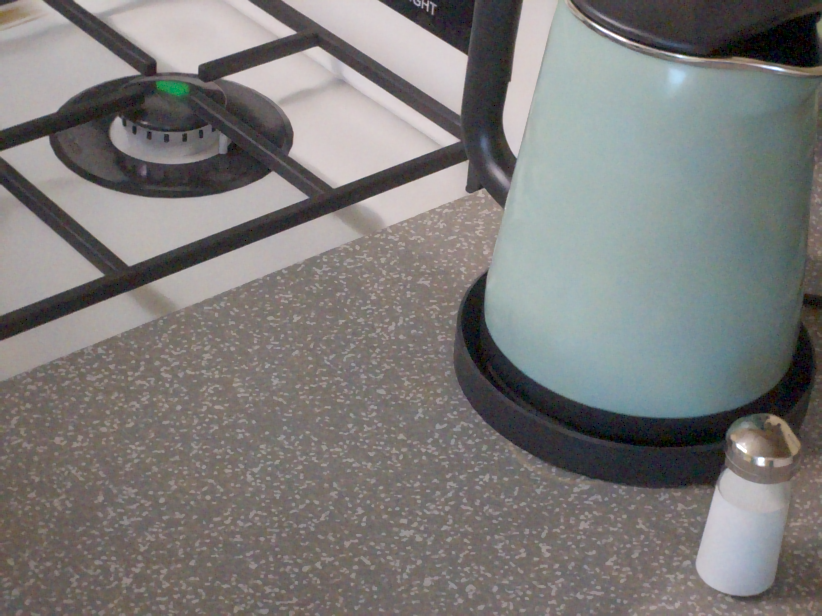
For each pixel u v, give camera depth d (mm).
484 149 1064
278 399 1003
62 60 1341
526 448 981
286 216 1137
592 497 960
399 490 954
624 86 890
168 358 1023
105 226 1186
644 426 962
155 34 1378
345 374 1023
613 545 934
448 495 954
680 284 925
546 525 942
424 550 922
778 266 941
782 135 900
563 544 932
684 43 872
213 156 1254
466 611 891
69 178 1224
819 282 1122
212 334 1042
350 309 1068
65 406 985
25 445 959
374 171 1256
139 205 1206
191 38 1377
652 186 904
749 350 955
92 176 1225
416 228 1135
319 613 883
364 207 1223
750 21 891
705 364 948
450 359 1040
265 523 928
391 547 922
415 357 1039
